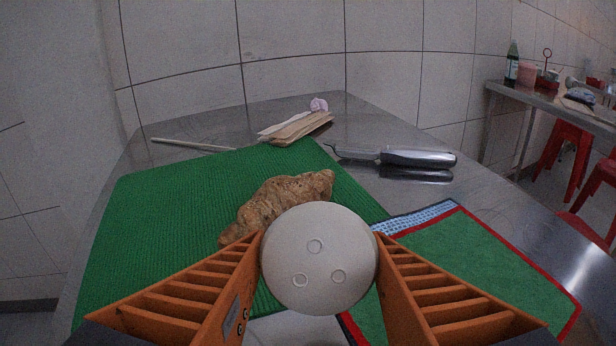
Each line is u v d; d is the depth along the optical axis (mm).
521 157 1351
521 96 838
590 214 1135
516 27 959
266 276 96
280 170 390
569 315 135
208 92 684
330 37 728
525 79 945
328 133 508
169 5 543
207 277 75
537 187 1483
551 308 147
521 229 248
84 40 448
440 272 76
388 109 906
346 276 91
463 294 65
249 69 695
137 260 236
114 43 528
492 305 56
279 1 636
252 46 669
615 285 141
